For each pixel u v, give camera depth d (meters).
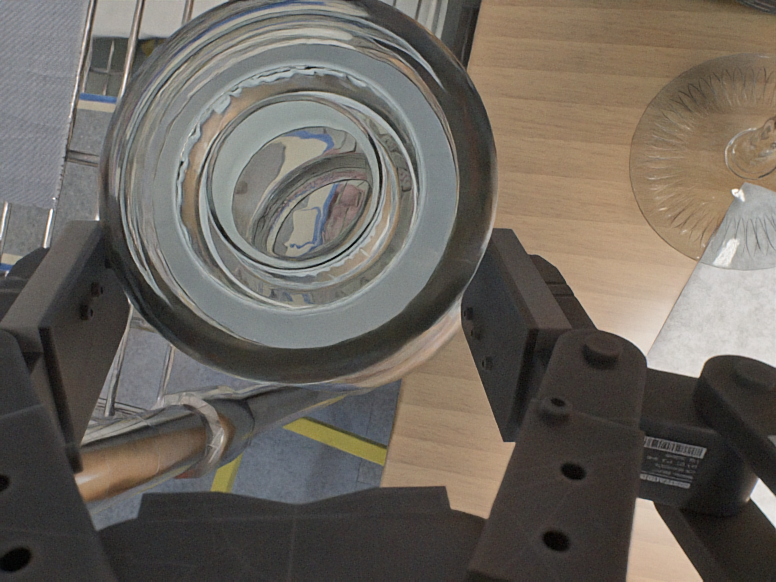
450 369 0.276
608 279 0.266
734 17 0.258
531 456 0.066
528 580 0.054
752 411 0.083
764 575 0.086
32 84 0.244
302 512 0.068
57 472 0.061
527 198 0.272
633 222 0.264
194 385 1.153
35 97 0.243
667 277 0.262
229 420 0.238
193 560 0.061
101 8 0.535
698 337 0.258
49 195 0.242
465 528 0.066
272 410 0.290
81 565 0.053
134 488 0.186
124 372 1.177
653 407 0.090
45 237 0.244
